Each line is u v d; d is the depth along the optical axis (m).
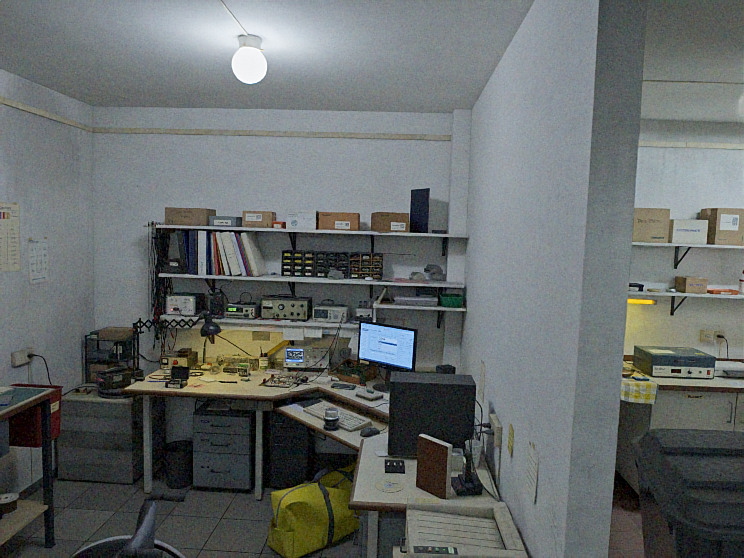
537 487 1.739
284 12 2.216
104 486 3.715
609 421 1.414
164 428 4.251
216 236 3.833
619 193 1.366
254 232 4.058
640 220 3.770
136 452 3.732
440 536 1.823
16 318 3.371
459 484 2.246
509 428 2.196
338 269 4.012
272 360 4.207
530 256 1.954
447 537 1.821
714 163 3.939
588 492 1.432
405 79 3.145
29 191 3.448
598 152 1.360
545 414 1.681
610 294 1.387
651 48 2.480
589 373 1.406
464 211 3.905
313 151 4.070
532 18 2.045
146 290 4.218
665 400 3.498
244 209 4.130
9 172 3.262
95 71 3.160
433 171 4.040
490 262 2.819
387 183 4.063
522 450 1.963
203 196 4.137
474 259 3.434
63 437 3.745
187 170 4.126
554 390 1.595
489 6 2.091
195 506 3.498
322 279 3.814
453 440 2.537
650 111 3.705
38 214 3.544
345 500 3.165
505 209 2.460
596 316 1.394
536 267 1.862
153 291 4.038
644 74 2.878
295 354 3.982
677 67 2.737
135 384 3.589
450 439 2.538
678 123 3.929
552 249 1.673
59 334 3.815
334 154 4.064
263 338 4.203
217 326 3.723
